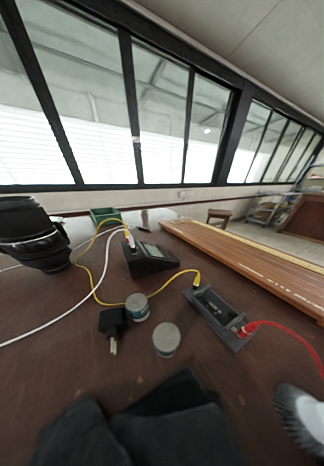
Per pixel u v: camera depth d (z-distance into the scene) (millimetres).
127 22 822
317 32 1005
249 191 2607
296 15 898
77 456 96
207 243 407
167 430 100
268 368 159
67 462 95
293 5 848
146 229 554
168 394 133
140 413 125
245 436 117
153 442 97
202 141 2615
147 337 188
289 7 856
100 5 748
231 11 856
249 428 120
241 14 874
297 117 2040
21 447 111
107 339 169
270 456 108
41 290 263
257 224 2802
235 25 929
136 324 204
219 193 2204
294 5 848
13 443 112
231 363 162
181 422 102
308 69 1313
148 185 1512
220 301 228
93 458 93
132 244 248
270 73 1329
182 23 899
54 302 238
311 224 1979
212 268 333
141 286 276
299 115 2036
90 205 1342
